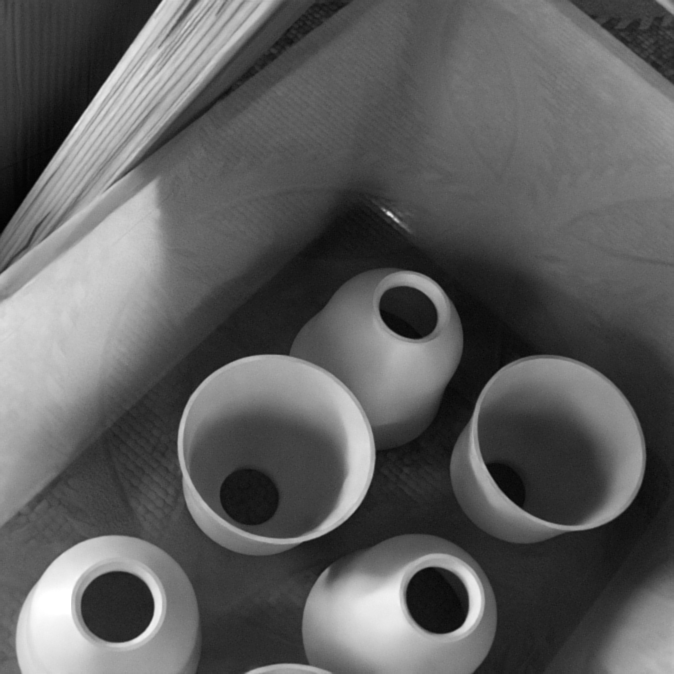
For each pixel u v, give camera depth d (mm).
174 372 851
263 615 786
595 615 841
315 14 1037
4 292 847
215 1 430
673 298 988
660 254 1006
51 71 731
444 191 981
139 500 802
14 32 656
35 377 824
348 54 1025
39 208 689
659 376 948
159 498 806
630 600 853
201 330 871
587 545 865
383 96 1012
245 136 959
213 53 455
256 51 527
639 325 967
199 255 899
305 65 1008
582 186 1019
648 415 929
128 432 822
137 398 835
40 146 798
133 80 510
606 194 1022
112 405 828
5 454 793
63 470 798
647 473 905
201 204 920
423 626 808
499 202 990
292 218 934
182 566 788
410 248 947
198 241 904
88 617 758
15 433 802
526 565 847
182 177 927
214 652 767
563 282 968
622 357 948
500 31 1081
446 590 824
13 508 778
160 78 494
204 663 762
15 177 801
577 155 1034
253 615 784
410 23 1059
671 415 934
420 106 1017
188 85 483
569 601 842
